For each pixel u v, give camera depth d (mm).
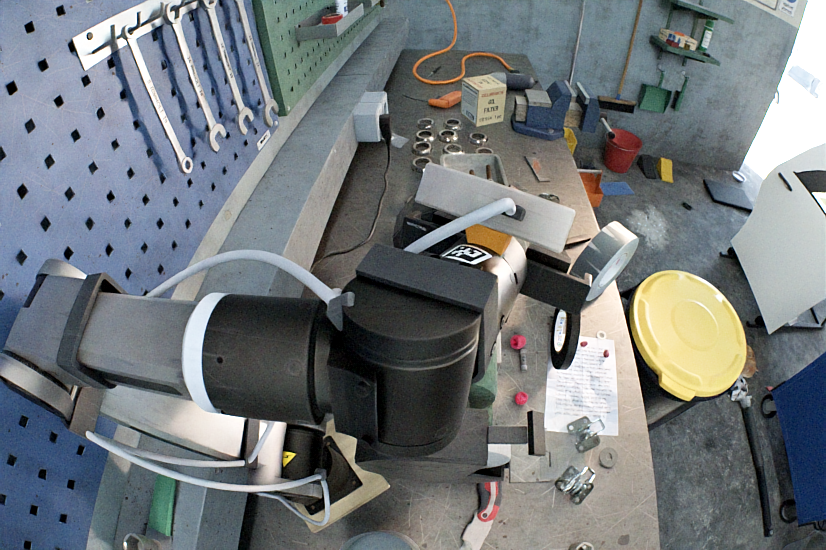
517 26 2027
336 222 804
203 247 471
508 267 218
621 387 541
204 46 375
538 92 1026
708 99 2152
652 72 2106
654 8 1750
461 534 407
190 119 383
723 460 1126
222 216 516
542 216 190
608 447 475
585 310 645
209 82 406
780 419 1050
